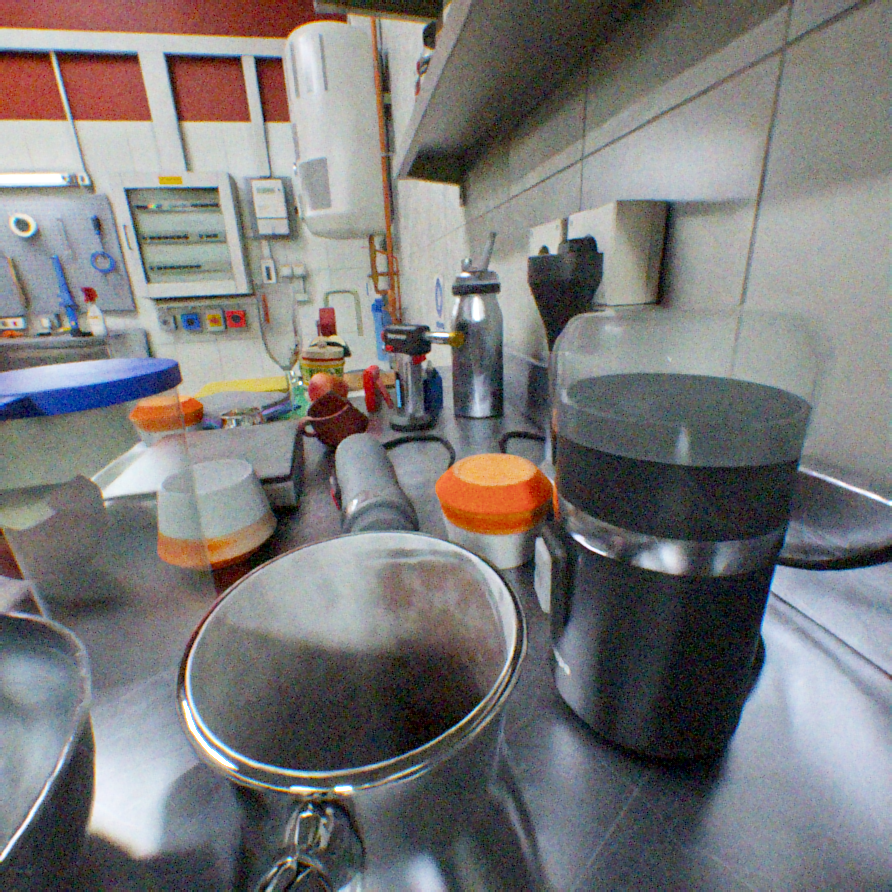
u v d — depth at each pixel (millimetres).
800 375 284
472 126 761
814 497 259
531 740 207
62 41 2261
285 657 125
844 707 215
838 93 246
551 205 593
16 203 2435
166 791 193
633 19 401
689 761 195
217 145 2542
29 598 324
